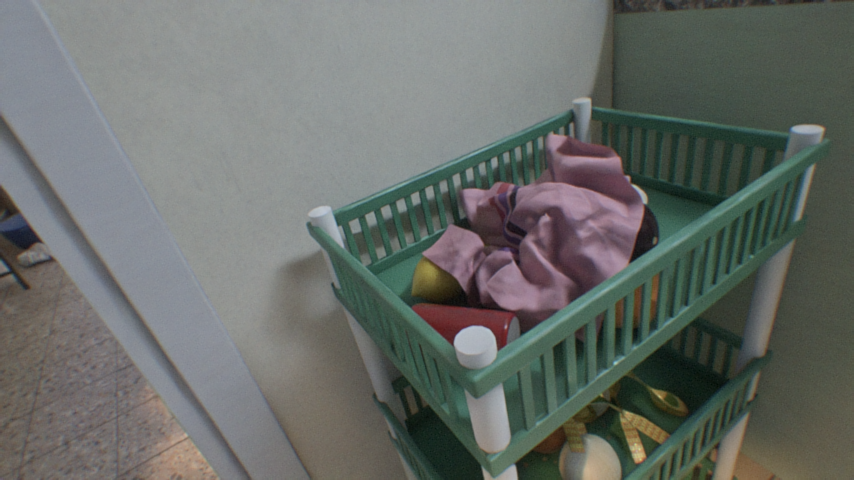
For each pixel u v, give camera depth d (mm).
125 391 1468
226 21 415
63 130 370
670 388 671
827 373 635
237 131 453
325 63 475
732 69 570
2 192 3211
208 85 425
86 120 376
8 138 361
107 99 389
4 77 341
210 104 432
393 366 684
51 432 1373
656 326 378
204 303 483
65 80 360
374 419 702
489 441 308
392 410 635
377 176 555
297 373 594
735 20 545
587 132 651
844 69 481
